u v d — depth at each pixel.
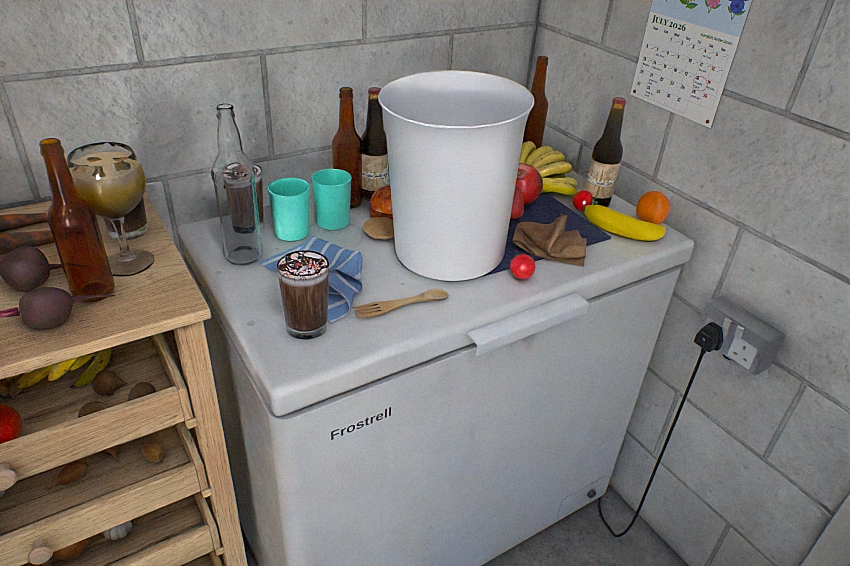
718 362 1.387
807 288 1.174
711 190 1.290
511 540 1.578
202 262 1.145
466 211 1.036
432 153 0.976
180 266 1.042
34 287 0.962
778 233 1.194
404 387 1.043
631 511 1.762
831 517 1.256
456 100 1.154
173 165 1.288
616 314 1.285
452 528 1.382
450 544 1.416
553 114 1.620
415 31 1.421
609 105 1.457
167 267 1.038
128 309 0.945
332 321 1.020
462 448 1.236
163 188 1.302
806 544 1.320
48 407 1.065
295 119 1.377
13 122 1.106
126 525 1.274
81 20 1.080
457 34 1.483
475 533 1.453
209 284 1.100
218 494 1.196
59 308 0.884
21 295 0.959
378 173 1.319
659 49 1.305
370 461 1.098
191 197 1.343
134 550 1.263
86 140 1.179
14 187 1.156
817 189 1.112
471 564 1.527
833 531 1.242
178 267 1.040
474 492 1.352
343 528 1.159
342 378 0.947
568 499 1.630
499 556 1.632
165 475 1.115
